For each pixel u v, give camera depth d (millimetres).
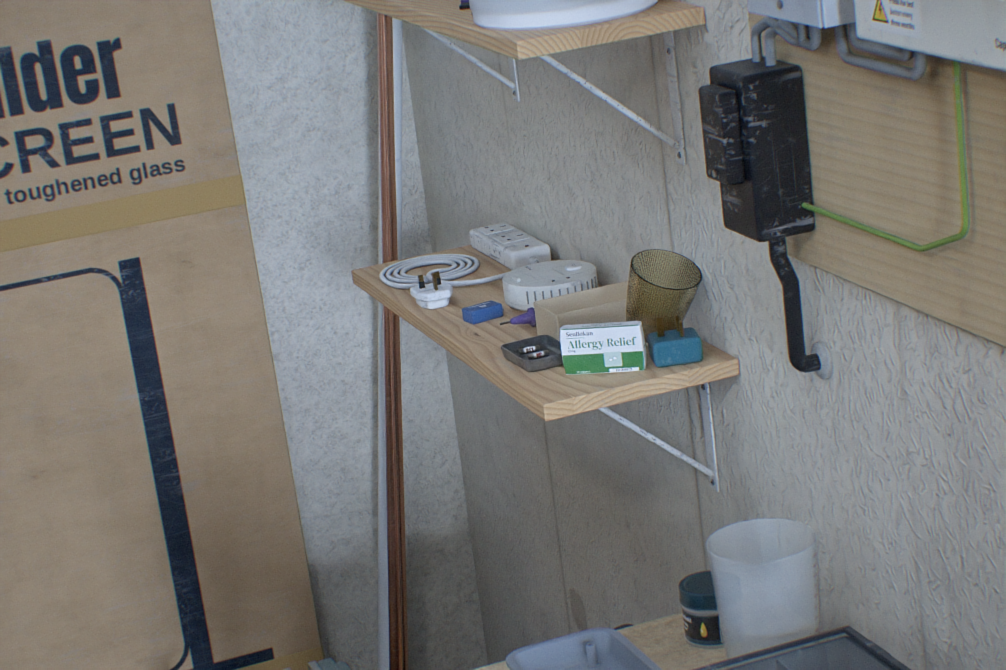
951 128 2051
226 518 3573
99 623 3533
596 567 3275
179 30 3418
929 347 2209
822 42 2248
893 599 2400
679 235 2730
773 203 2320
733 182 2316
